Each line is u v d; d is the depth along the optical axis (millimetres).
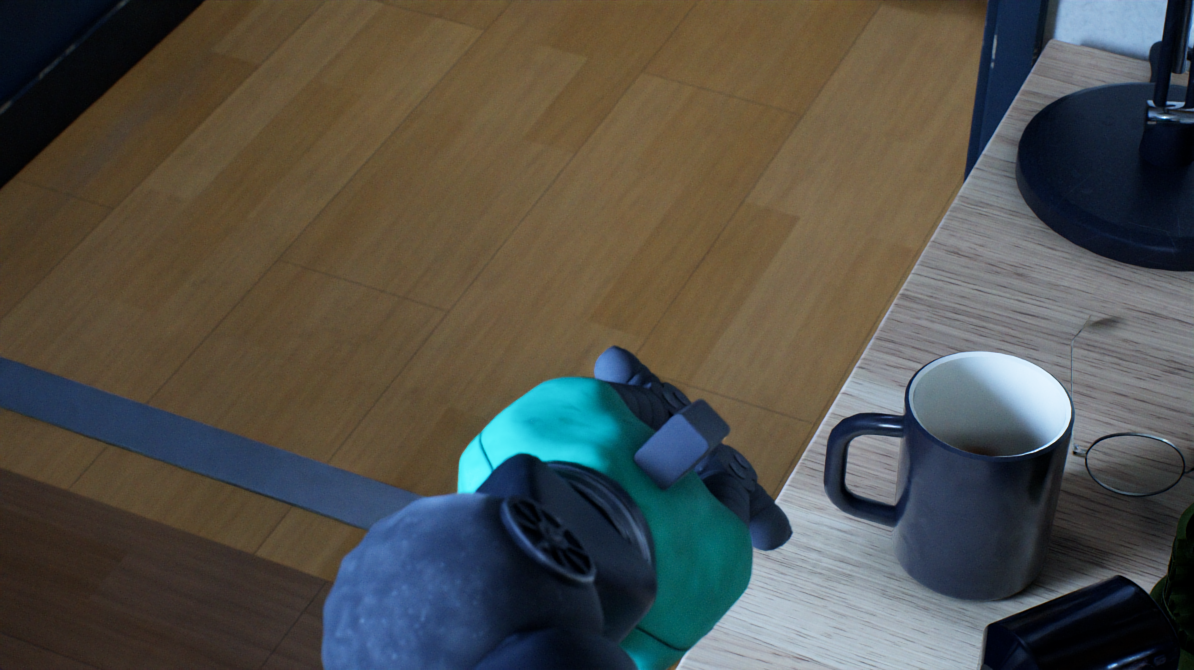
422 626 654
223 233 2718
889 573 1292
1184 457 1363
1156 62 1629
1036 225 1515
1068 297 1464
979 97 1743
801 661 1245
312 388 2530
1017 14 1680
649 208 2765
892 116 2905
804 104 2920
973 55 3003
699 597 794
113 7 2880
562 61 2978
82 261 2677
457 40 3007
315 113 2889
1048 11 1685
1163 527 1322
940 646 1255
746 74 2964
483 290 2652
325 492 2412
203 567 2339
